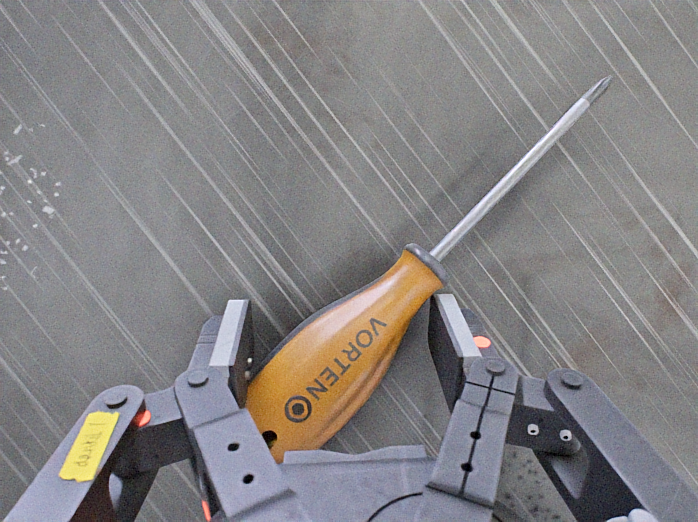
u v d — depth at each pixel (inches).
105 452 4.30
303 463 4.28
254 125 7.33
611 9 7.91
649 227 7.87
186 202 7.21
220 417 4.44
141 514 7.03
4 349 6.92
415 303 6.55
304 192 7.38
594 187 7.80
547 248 7.70
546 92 7.77
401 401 7.42
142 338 7.10
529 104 7.74
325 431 6.24
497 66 7.71
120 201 7.12
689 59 8.02
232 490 3.74
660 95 7.95
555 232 7.72
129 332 7.09
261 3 7.39
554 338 7.67
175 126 7.23
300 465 4.25
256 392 6.21
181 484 7.10
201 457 4.16
